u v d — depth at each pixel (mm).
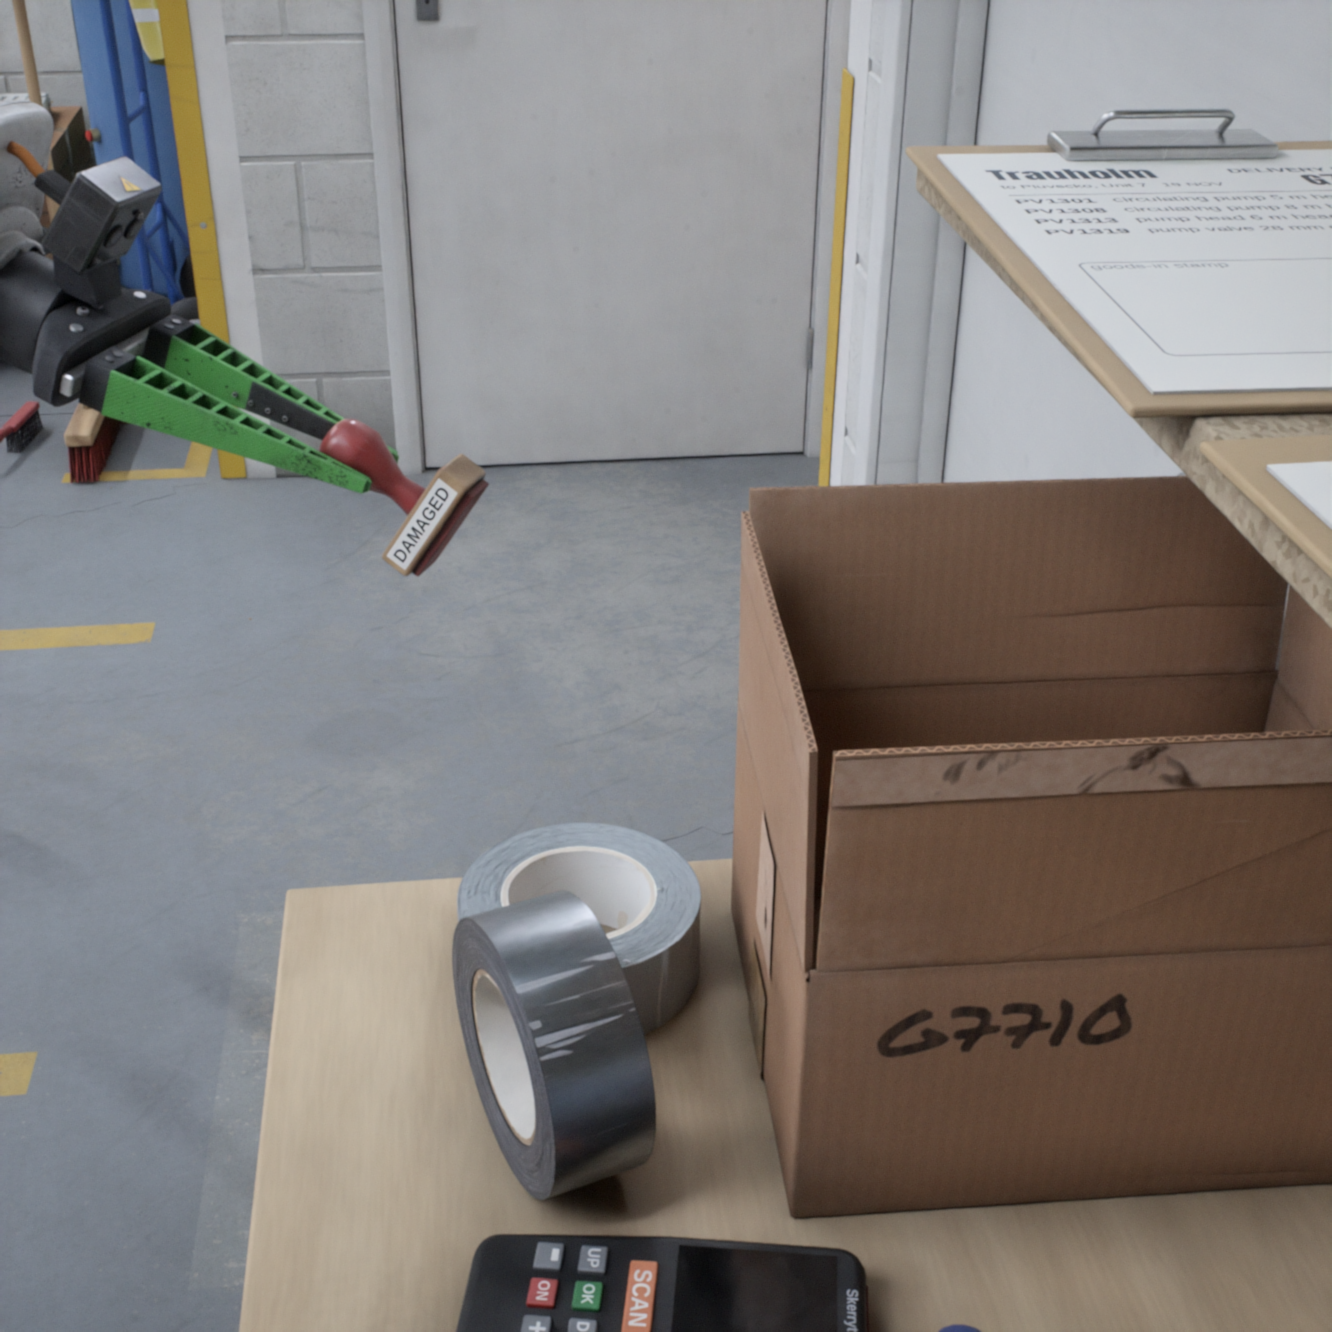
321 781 2688
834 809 667
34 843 2539
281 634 3093
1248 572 907
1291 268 640
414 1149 823
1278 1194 805
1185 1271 765
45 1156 2009
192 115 3290
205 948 2336
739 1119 843
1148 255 652
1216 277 629
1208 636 920
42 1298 1835
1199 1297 753
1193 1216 793
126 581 3265
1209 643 921
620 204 3487
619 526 3495
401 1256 768
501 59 3316
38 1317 1814
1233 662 927
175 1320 1812
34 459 3758
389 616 3155
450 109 3350
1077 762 664
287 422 825
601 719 2854
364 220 3435
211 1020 2213
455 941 817
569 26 3301
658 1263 733
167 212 4360
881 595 893
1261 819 690
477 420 3682
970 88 1801
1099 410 1521
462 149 3392
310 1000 914
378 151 3357
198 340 842
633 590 3254
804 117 3446
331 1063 873
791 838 730
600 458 3763
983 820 677
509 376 3641
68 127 4886
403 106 3336
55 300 788
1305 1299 753
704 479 3702
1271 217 699
